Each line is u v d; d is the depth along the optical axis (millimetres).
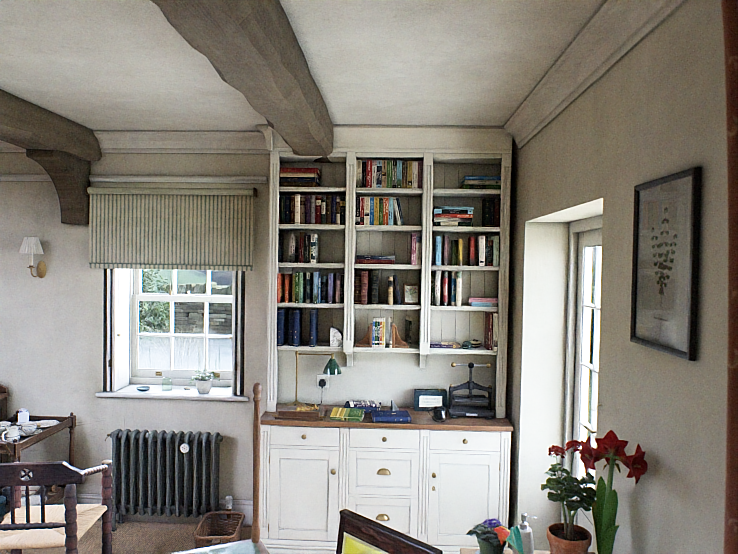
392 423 3590
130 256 4012
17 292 4115
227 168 4034
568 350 3472
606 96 2195
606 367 2148
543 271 3518
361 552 1965
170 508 3966
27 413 3925
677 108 1638
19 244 4106
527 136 3435
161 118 3591
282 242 3909
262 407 4063
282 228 3859
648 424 1787
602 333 2197
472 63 2513
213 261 3991
